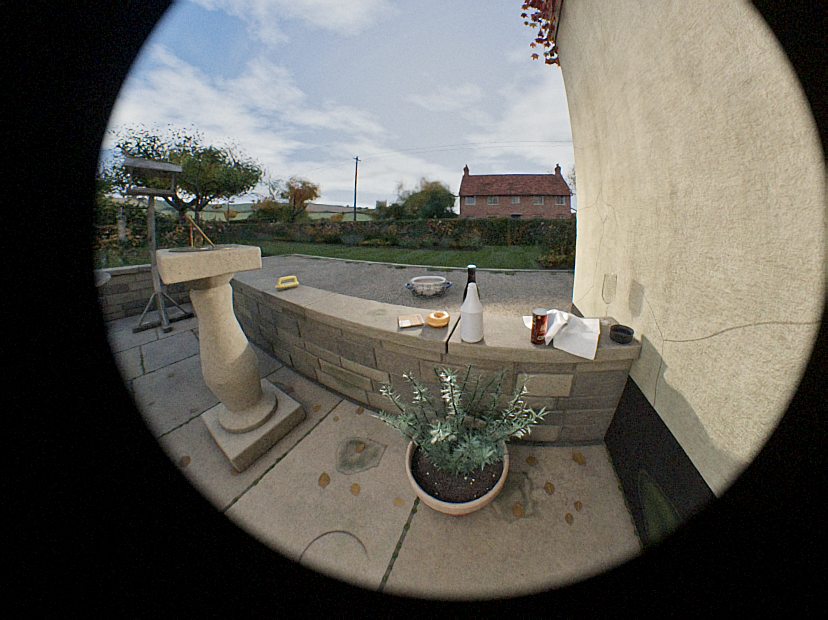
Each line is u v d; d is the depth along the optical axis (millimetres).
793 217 108
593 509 281
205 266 383
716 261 267
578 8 698
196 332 922
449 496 303
